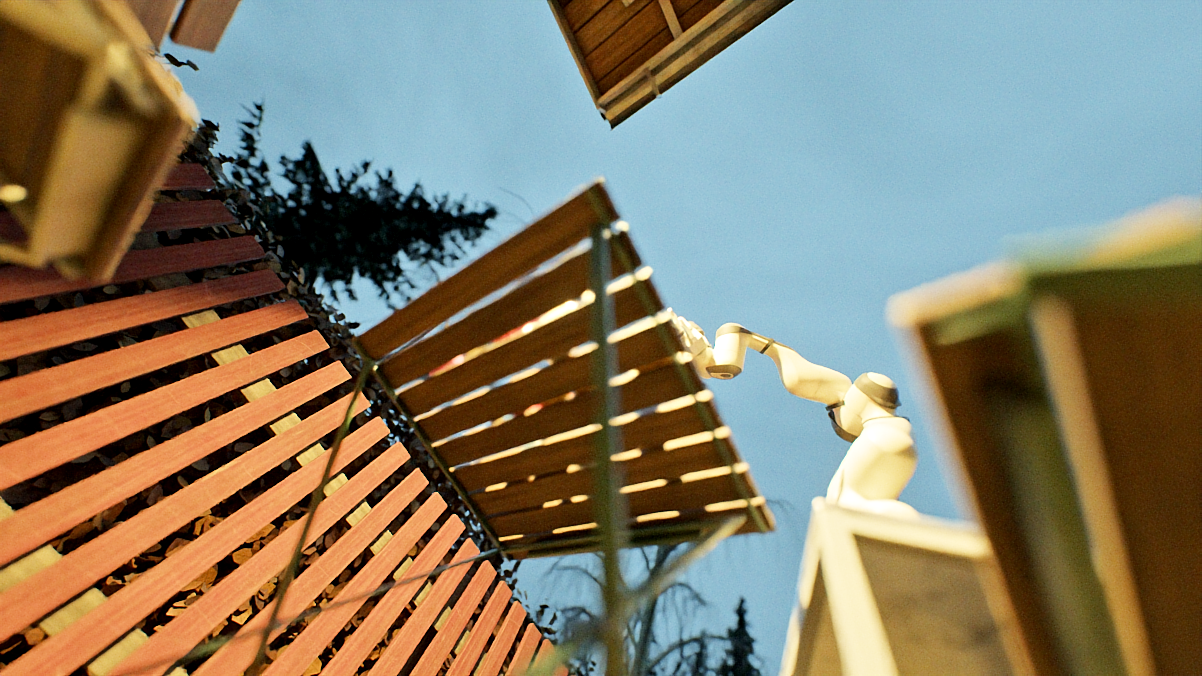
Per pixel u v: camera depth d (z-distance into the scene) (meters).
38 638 0.972
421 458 2.016
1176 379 0.179
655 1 1.880
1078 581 0.193
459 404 0.736
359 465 1.779
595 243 0.478
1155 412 0.186
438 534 1.331
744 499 0.596
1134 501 0.204
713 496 0.628
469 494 0.846
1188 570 0.209
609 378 0.361
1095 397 0.191
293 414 1.114
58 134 0.371
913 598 0.494
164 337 0.931
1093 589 0.192
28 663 0.654
